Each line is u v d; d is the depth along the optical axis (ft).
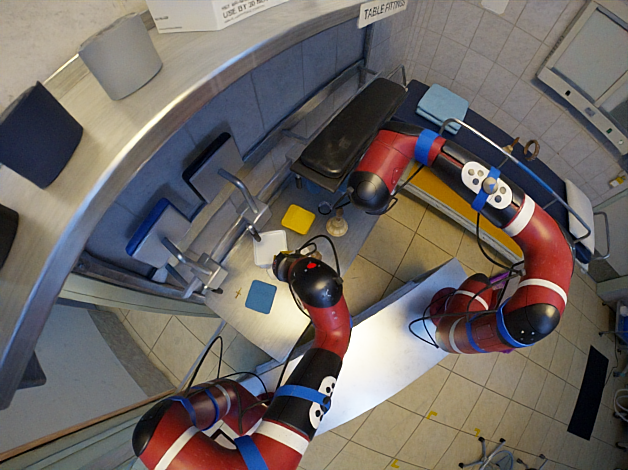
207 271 1.586
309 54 1.865
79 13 0.345
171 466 0.493
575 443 2.957
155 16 0.485
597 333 4.400
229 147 1.461
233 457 0.666
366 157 1.409
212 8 0.416
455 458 3.556
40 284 0.218
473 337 1.305
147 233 1.171
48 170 0.269
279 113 2.115
